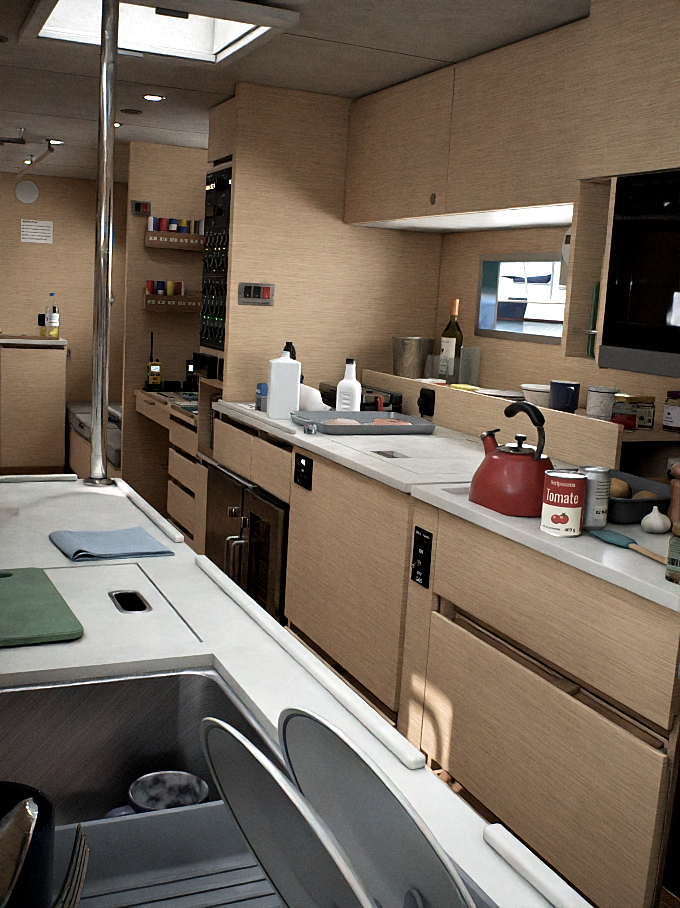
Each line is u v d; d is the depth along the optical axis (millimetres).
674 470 1826
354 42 2631
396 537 2161
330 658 2586
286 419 3018
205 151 4849
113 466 5026
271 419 2997
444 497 1964
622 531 1818
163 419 4410
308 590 2627
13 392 6203
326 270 3458
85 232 6643
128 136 4560
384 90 3193
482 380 3396
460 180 2737
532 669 1754
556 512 1742
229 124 3502
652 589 1413
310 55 2806
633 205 1950
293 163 3340
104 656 1025
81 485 1874
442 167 2826
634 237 1949
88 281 6708
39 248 6535
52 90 3522
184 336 4967
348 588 2394
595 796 1549
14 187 6402
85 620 1135
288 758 587
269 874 581
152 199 4782
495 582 1806
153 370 4851
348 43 2645
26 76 3292
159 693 1027
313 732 534
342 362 3545
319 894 535
